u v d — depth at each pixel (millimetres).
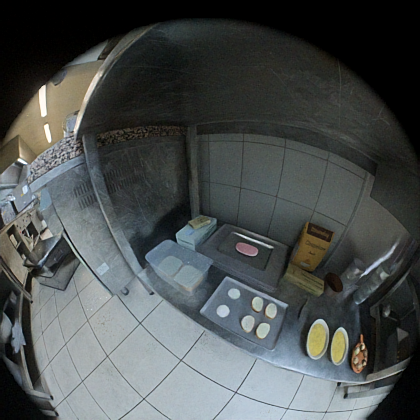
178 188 735
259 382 362
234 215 781
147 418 202
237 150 527
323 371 203
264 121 322
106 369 357
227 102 195
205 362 463
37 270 482
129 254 509
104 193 325
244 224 776
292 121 232
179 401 306
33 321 326
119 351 456
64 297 624
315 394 212
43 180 151
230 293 491
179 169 673
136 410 224
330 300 415
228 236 698
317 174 377
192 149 581
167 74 66
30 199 1048
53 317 464
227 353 492
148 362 442
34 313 386
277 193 551
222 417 240
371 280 274
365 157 149
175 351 500
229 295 485
